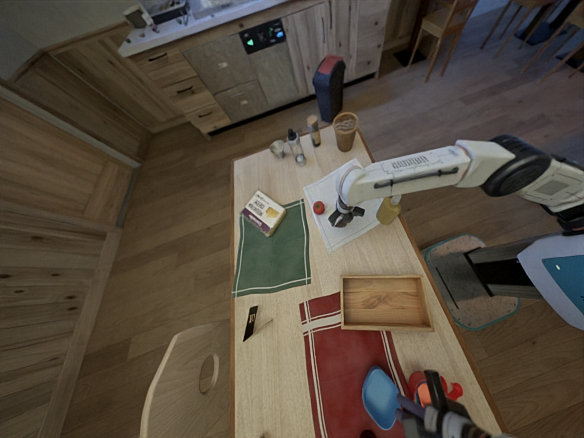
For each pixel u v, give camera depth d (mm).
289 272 558
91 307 1339
